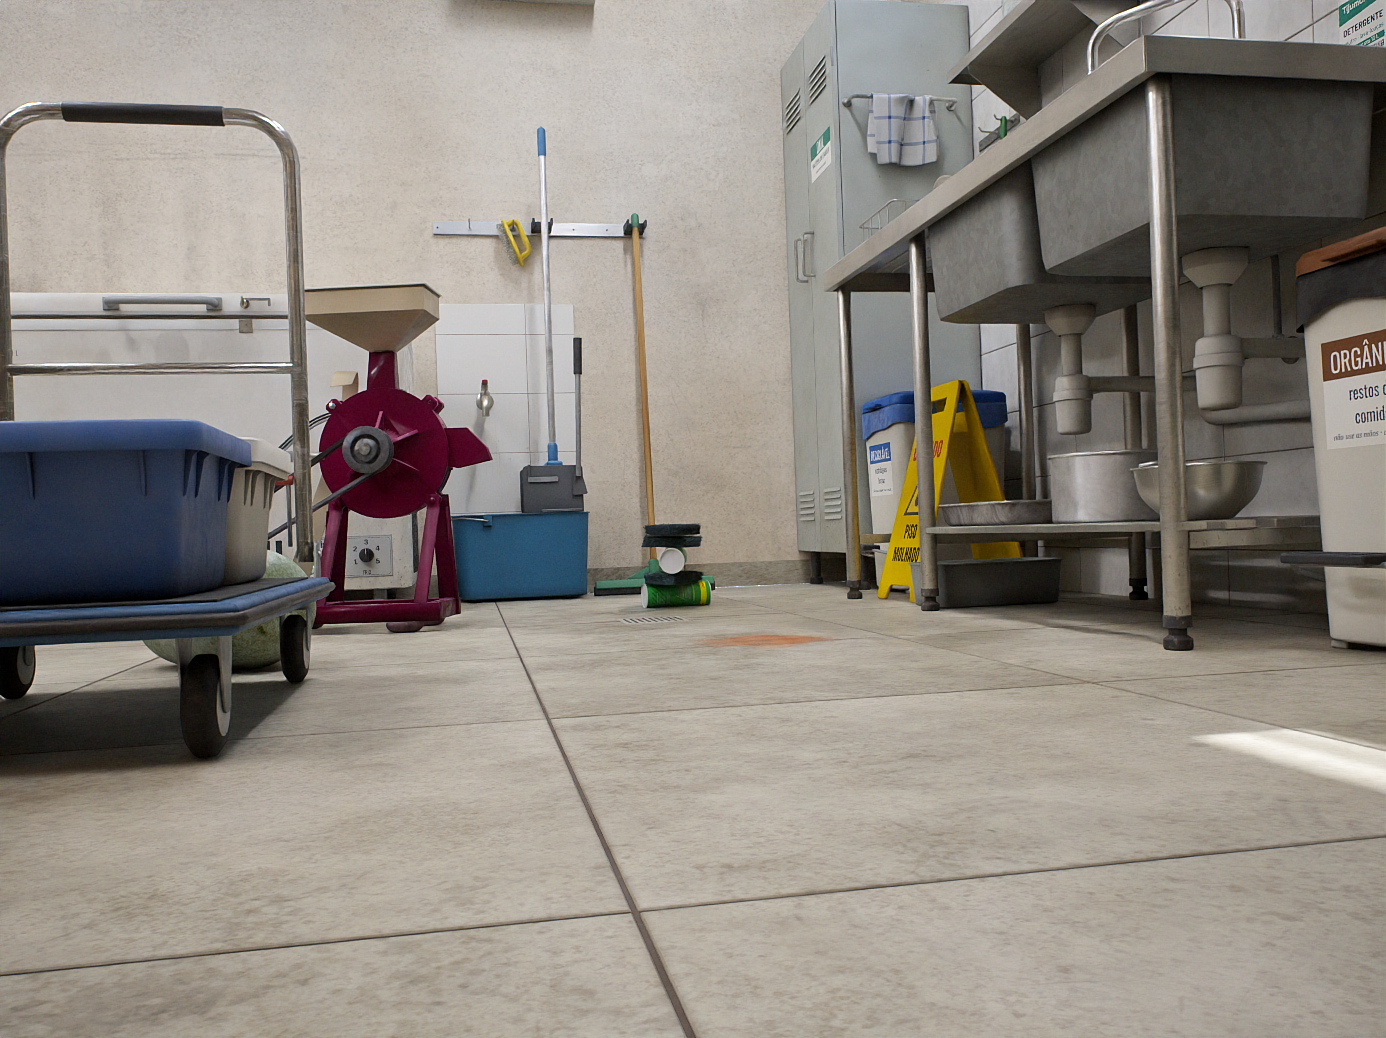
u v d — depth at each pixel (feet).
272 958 1.830
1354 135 5.733
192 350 9.663
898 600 9.725
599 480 12.769
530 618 9.162
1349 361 5.093
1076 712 3.855
